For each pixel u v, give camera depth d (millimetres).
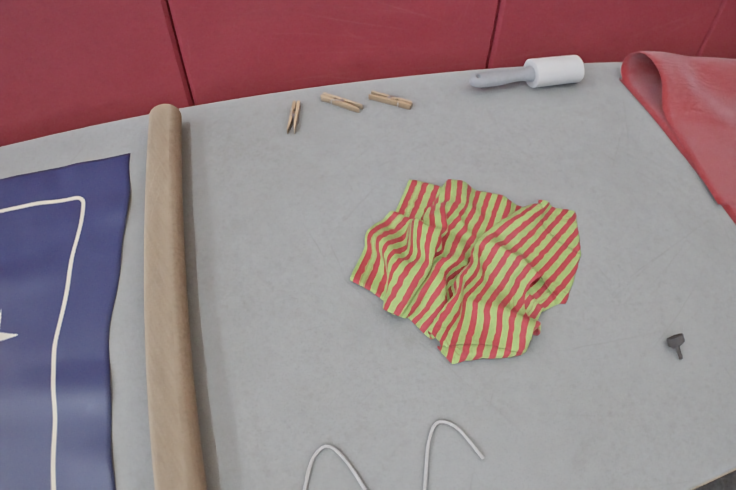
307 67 946
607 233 698
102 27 774
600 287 645
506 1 906
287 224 700
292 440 531
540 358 588
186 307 591
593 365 581
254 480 504
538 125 828
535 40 995
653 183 759
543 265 662
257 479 505
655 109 863
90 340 591
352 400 559
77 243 675
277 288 642
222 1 797
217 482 501
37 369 563
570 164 777
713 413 537
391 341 602
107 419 533
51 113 878
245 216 708
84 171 755
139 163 768
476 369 581
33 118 874
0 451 500
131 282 643
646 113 863
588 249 681
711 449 511
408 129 814
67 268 651
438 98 862
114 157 775
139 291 635
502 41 983
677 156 799
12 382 549
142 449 518
